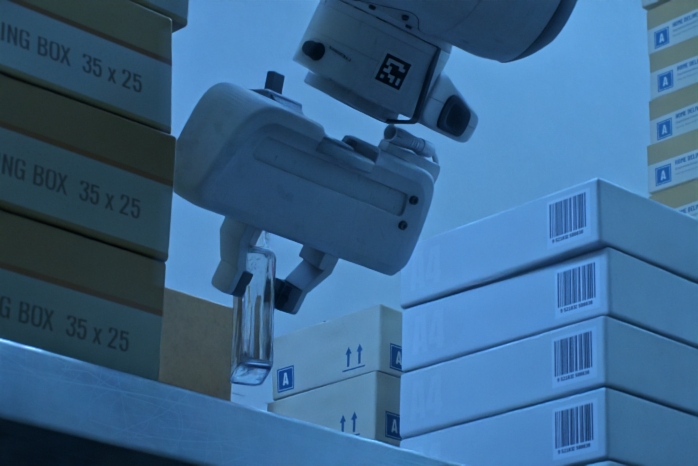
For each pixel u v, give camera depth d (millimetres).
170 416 1016
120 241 1050
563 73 2842
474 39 1103
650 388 1401
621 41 2964
